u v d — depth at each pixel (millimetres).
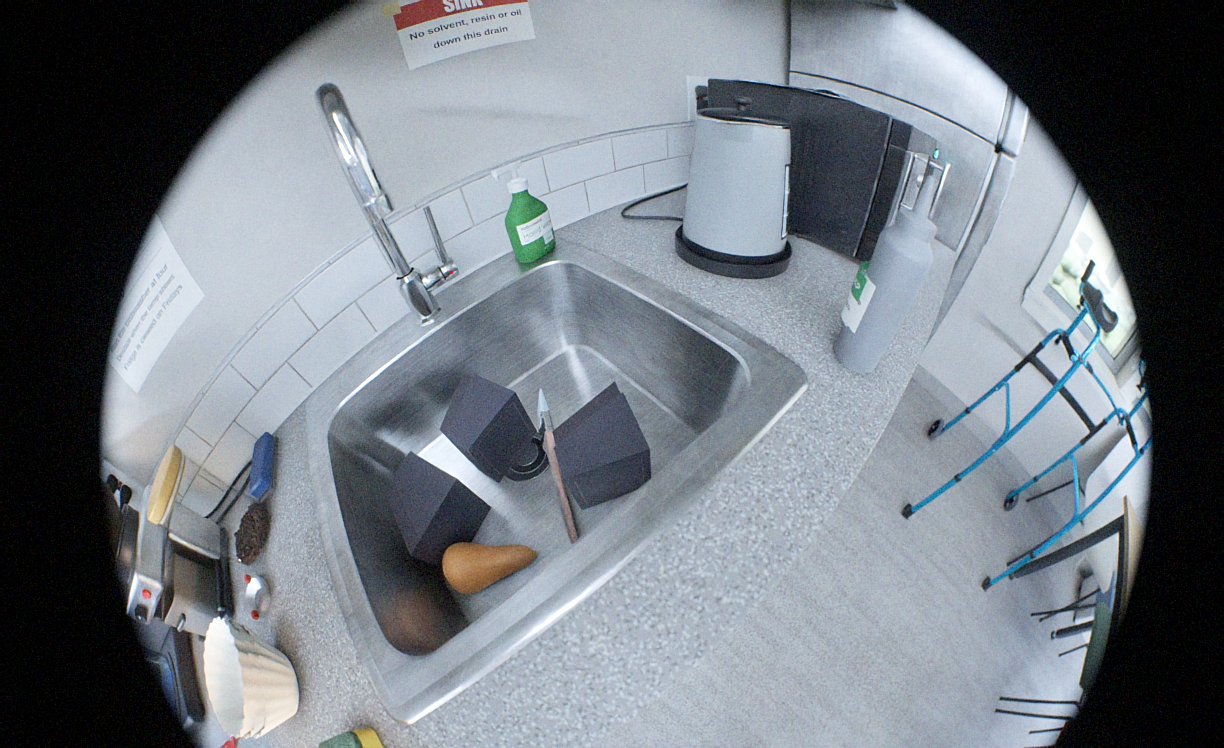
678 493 265
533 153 405
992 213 342
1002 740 400
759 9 285
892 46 203
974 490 1039
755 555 237
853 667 818
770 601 987
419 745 169
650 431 500
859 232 380
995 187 288
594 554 247
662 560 243
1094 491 458
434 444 527
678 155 570
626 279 421
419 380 446
